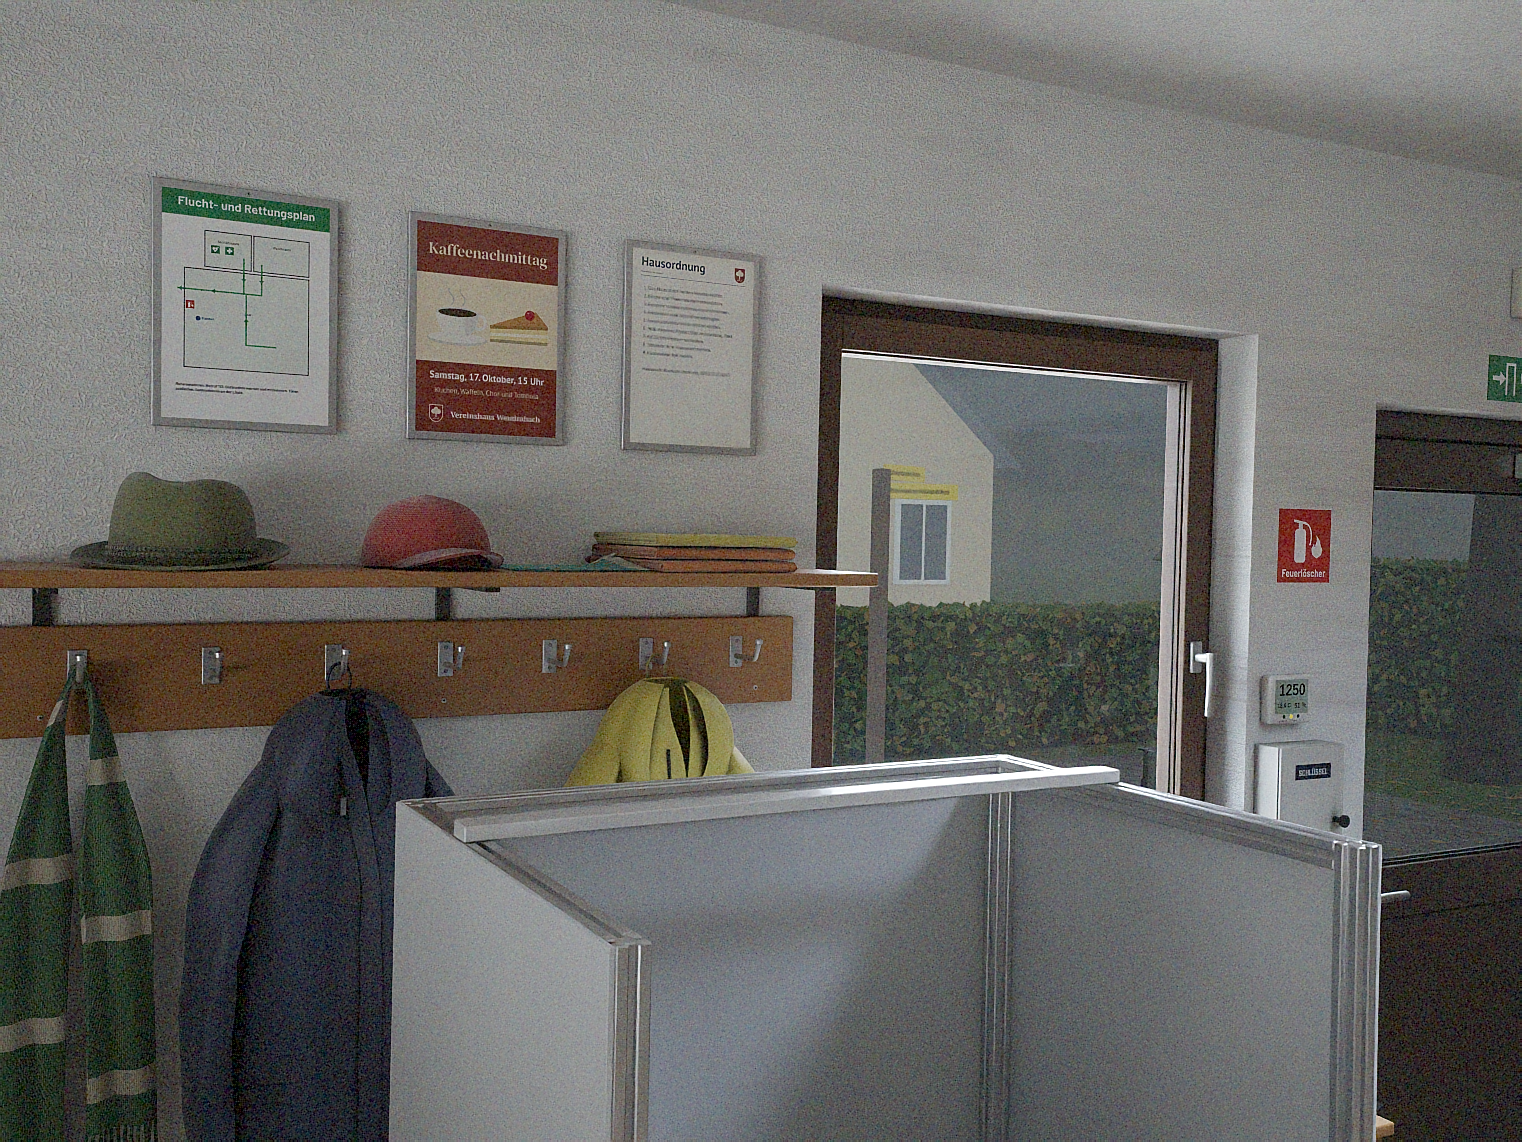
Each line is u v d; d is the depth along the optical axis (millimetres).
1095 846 1817
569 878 1666
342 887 1880
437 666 2021
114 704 1823
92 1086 1789
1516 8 2158
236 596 1907
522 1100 1196
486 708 2057
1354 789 2984
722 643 2238
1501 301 3154
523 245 2068
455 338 2025
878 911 1884
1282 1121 1561
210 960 1769
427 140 2009
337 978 1884
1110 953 1793
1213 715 2901
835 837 1846
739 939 1781
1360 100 2607
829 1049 1853
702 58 2209
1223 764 2878
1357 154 2919
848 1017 1866
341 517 1969
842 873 1854
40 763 1754
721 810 1501
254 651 1902
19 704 1773
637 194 2164
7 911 1743
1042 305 2546
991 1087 1953
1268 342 2820
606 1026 1040
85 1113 1845
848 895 1859
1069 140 2562
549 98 2092
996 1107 1954
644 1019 1054
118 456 1834
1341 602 2947
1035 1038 1918
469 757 2068
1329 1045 1508
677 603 2220
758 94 2258
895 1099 1907
